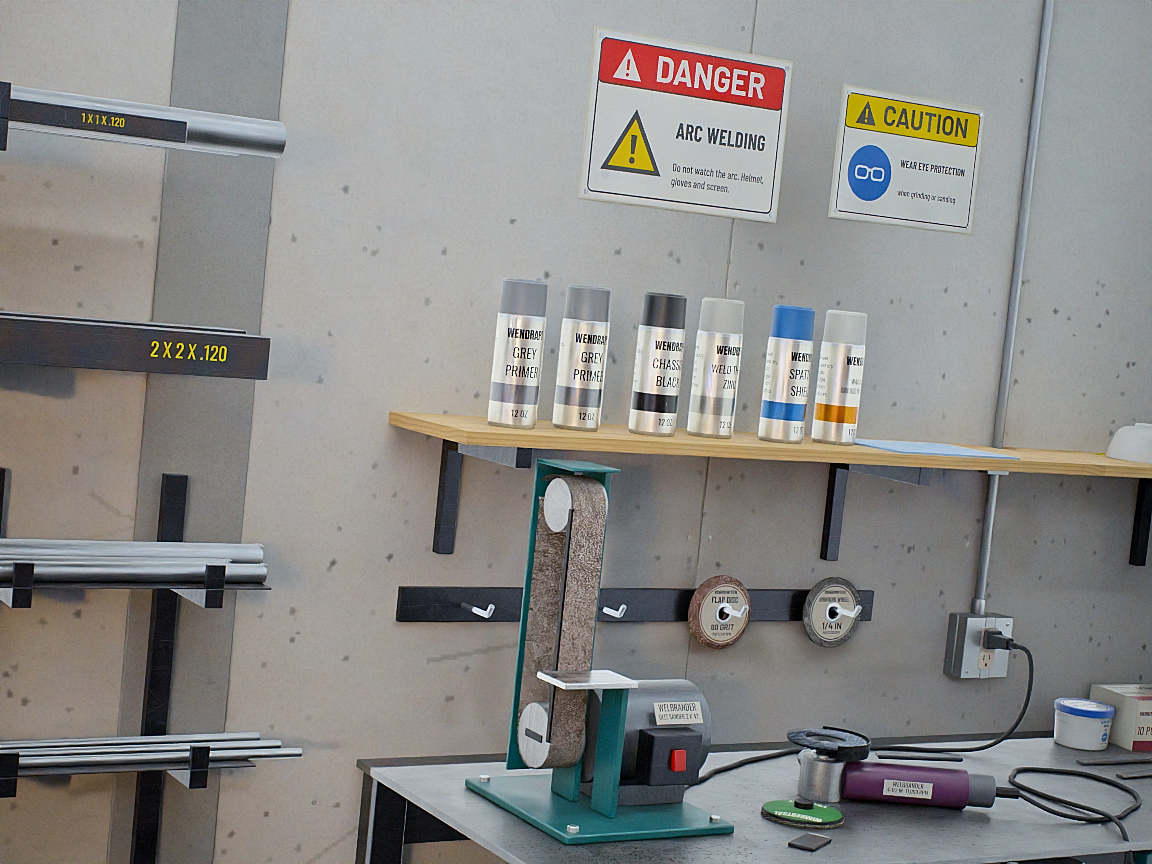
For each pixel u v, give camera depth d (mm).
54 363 2265
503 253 2856
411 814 2855
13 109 2221
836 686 3264
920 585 3331
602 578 3007
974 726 3431
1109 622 3568
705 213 3023
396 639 2841
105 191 2552
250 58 2622
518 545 2926
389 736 2854
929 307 3270
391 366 2787
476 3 2788
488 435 2607
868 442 3106
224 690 2708
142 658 2643
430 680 2877
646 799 2694
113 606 2622
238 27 2609
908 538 3305
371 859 2791
